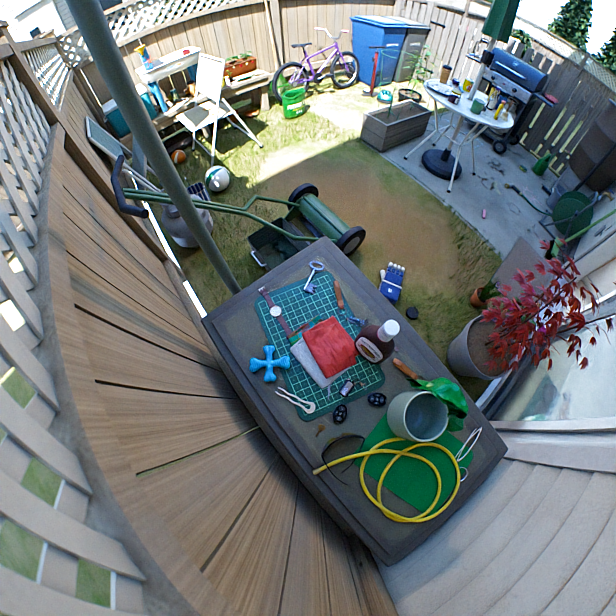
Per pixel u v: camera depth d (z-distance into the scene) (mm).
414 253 1635
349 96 2538
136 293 669
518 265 1566
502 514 466
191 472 360
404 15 2115
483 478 626
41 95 397
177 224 1425
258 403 774
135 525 152
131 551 137
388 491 637
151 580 126
